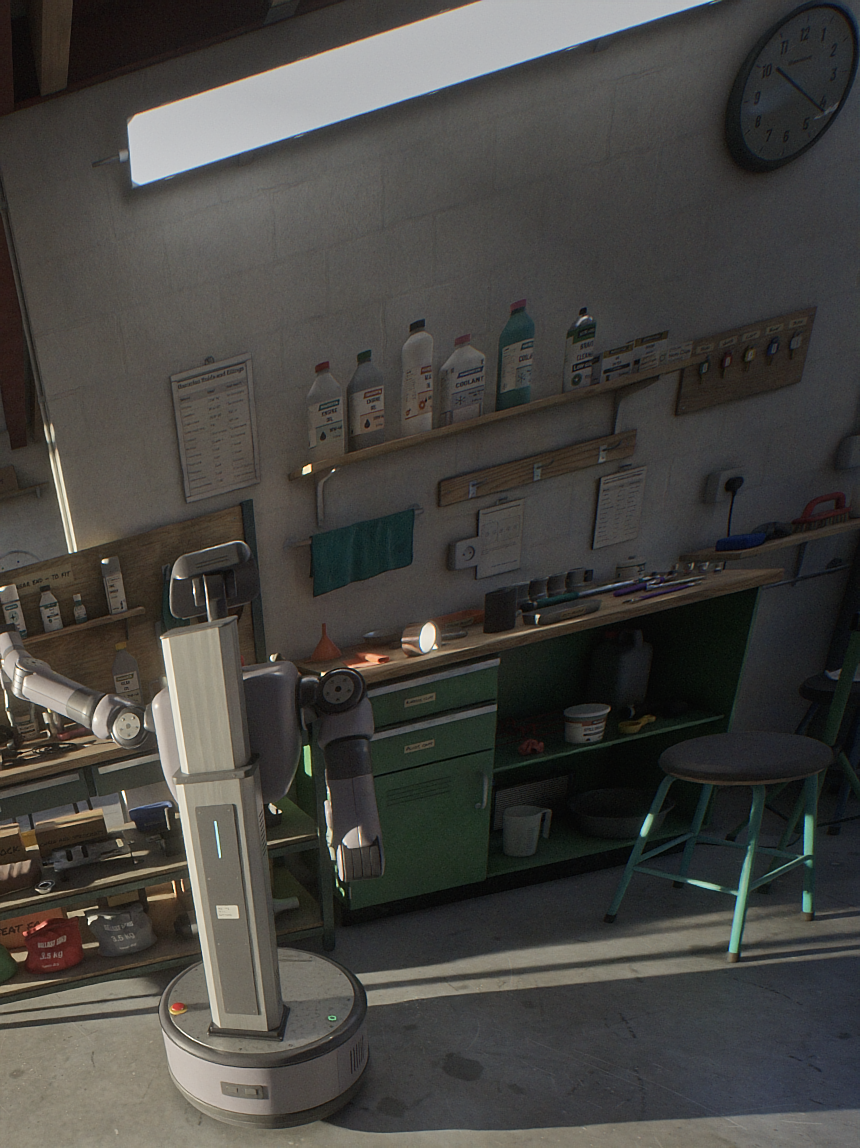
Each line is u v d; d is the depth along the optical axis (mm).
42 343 1958
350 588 2276
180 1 1701
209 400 2023
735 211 1869
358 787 1328
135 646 2309
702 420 2087
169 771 1492
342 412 1945
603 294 1943
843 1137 1329
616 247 1897
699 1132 1411
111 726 1583
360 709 1325
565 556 2249
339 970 1767
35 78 1755
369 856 1321
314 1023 1608
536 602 2128
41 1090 2032
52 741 2253
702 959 1848
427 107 1760
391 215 1853
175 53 1697
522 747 2161
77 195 1818
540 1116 1537
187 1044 1660
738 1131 1392
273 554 2223
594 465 2134
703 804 1974
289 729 1351
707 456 2131
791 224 1885
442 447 2101
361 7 1677
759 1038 1579
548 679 2422
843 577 2302
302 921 2289
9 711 2020
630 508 2181
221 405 2029
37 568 2193
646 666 2241
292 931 2273
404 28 1611
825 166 1833
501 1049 1739
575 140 1796
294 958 1864
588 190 1841
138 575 2210
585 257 1905
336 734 1337
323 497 2153
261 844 1396
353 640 2351
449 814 2161
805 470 2156
